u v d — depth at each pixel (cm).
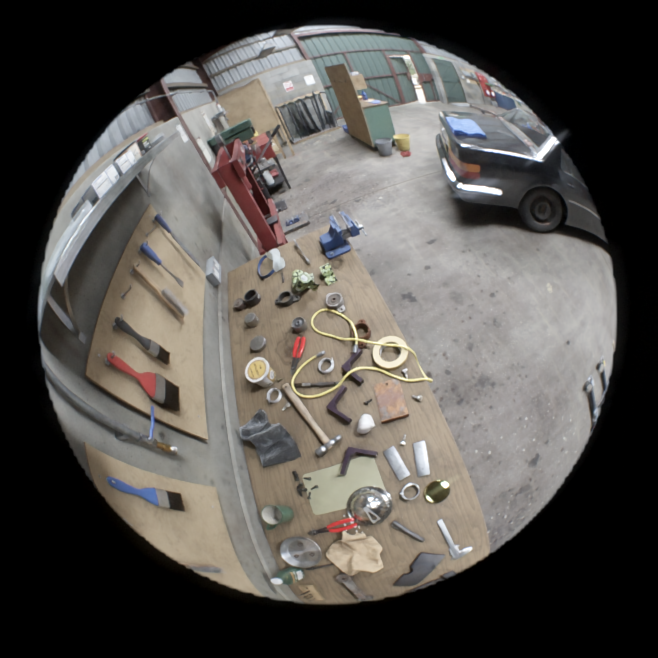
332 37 364.2
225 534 52.5
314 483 81.7
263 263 157.2
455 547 50.9
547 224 202.0
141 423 53.5
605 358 116.0
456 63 402.7
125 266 65.0
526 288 191.0
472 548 47.3
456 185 214.2
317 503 76.9
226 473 77.8
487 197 203.2
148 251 74.9
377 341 106.8
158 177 105.6
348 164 403.3
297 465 87.4
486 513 110.3
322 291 130.3
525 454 123.5
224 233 188.1
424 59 441.1
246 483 85.1
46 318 27.9
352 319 116.3
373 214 303.2
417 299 221.2
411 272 239.0
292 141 576.1
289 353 116.0
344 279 130.5
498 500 112.5
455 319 199.9
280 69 428.0
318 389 102.7
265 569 56.8
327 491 78.8
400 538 61.5
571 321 156.8
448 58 387.2
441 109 521.7
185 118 166.8
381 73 500.7
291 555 64.5
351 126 439.7
